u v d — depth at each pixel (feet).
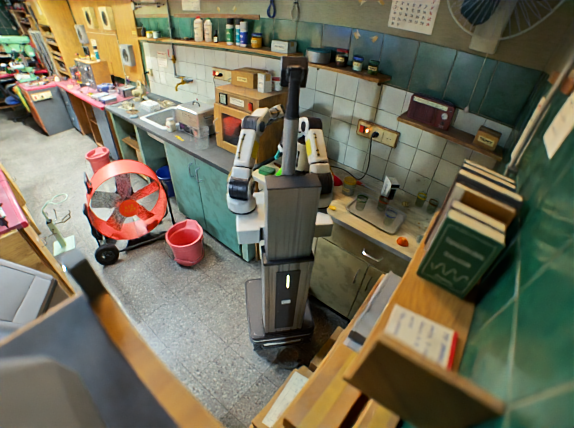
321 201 4.060
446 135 4.026
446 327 1.727
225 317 6.175
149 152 8.855
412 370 1.056
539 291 1.061
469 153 4.435
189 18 6.873
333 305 6.247
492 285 1.736
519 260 1.458
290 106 2.800
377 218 4.864
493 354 1.180
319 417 1.930
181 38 7.149
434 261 1.926
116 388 0.969
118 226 7.110
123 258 7.169
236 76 5.730
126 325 1.202
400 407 1.274
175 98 9.201
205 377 5.061
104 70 10.332
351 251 5.028
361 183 5.686
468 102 4.050
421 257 2.234
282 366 5.346
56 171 10.322
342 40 4.833
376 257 4.715
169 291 6.546
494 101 3.784
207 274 7.072
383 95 4.922
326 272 5.796
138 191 6.938
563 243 1.047
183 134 7.030
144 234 7.467
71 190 9.361
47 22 10.903
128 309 6.005
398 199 5.399
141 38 7.833
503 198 1.739
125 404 0.929
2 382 0.624
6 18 14.630
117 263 7.010
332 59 5.168
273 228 3.395
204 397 4.753
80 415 0.760
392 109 4.955
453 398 0.979
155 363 1.085
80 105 12.358
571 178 1.235
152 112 8.292
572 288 0.852
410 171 5.356
